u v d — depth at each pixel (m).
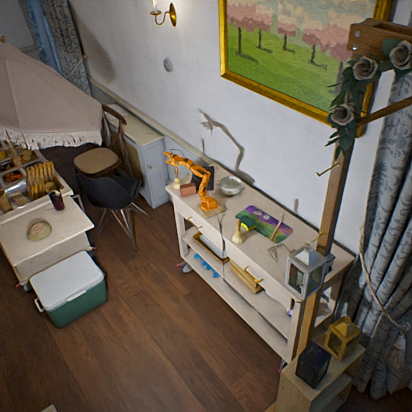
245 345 2.752
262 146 2.451
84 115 2.807
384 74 1.603
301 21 1.787
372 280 1.969
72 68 4.379
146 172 3.643
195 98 2.836
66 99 2.768
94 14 3.602
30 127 2.328
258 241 2.290
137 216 3.857
